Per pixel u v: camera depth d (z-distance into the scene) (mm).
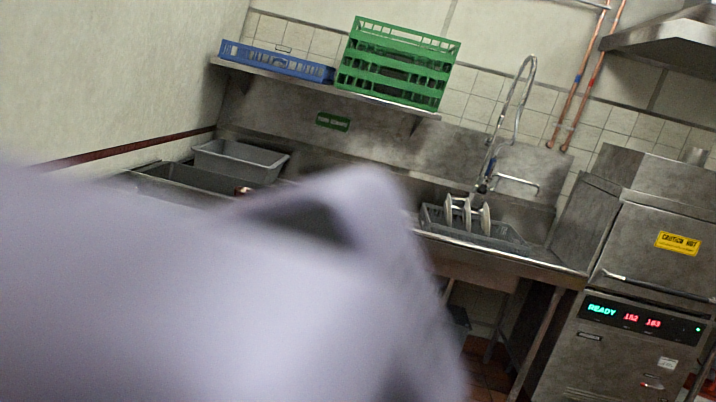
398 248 360
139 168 2326
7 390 96
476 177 3350
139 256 166
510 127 3285
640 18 3122
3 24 1293
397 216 386
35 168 221
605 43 3064
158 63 2230
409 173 3337
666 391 2835
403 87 2736
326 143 3341
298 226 305
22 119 1483
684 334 2760
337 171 3334
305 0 3174
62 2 1486
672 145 3269
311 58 3244
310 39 3220
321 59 3243
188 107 2753
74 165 1840
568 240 3077
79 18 1589
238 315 147
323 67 2731
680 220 2642
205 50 2724
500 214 3351
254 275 176
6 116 1414
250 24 3215
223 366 122
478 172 3343
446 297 3082
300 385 125
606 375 2828
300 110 3304
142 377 110
